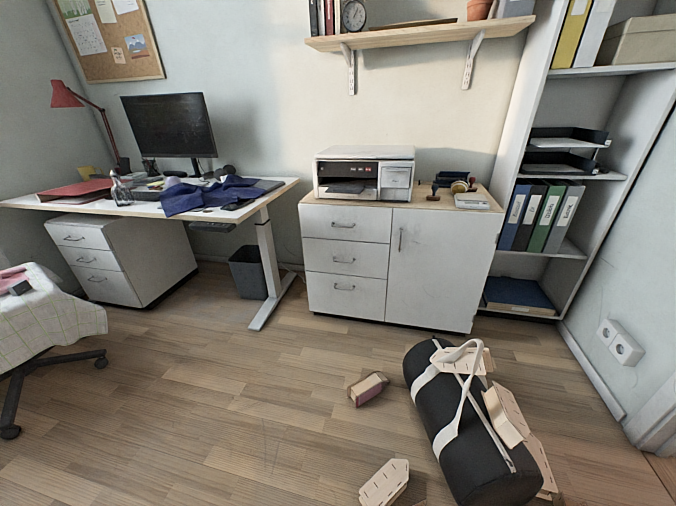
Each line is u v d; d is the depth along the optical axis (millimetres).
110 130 1775
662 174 929
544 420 1016
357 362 1273
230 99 1529
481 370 790
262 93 1472
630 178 1024
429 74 1255
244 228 1952
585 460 900
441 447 816
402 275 1239
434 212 1062
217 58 1441
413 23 998
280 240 1927
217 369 1265
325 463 917
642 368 935
